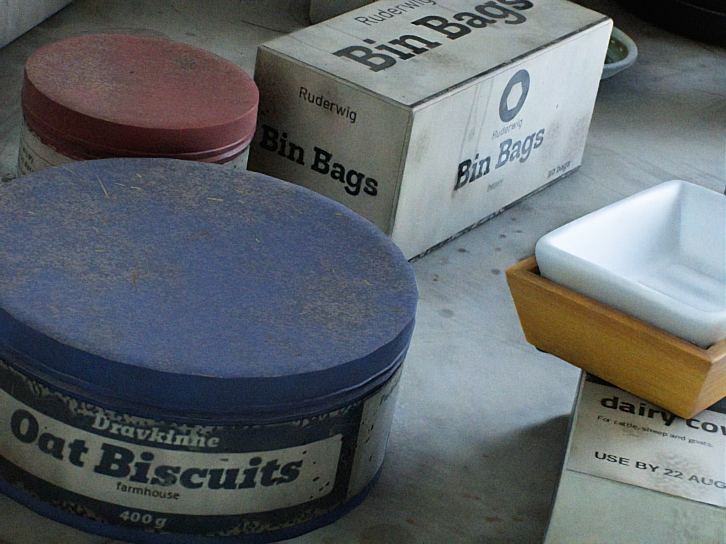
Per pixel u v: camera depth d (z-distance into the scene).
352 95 1.012
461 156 1.058
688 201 0.932
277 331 0.820
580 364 0.864
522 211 1.133
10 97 1.151
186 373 0.780
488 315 1.024
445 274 1.054
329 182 1.035
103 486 0.805
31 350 0.794
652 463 0.811
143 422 0.790
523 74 1.082
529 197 1.150
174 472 0.800
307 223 0.905
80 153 0.950
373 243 0.899
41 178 0.899
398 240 1.035
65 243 0.853
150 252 0.859
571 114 1.153
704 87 1.339
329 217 0.914
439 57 1.059
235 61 1.248
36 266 0.833
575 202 1.155
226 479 0.805
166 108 0.961
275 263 0.868
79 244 0.855
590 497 0.799
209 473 0.802
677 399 0.837
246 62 1.249
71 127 0.945
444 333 1.001
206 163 0.939
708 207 0.928
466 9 1.125
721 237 0.923
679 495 0.795
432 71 1.041
